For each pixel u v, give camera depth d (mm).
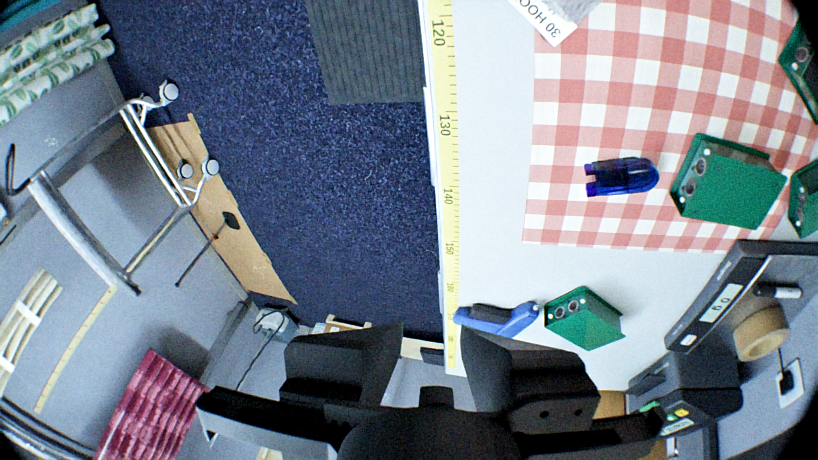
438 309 2269
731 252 306
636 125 270
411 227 1750
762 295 275
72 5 1037
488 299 537
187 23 1182
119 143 1661
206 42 1242
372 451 65
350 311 2665
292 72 1274
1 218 861
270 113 1457
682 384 442
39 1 724
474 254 468
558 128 301
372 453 65
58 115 1189
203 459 2176
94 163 1498
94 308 1520
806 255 231
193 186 2056
